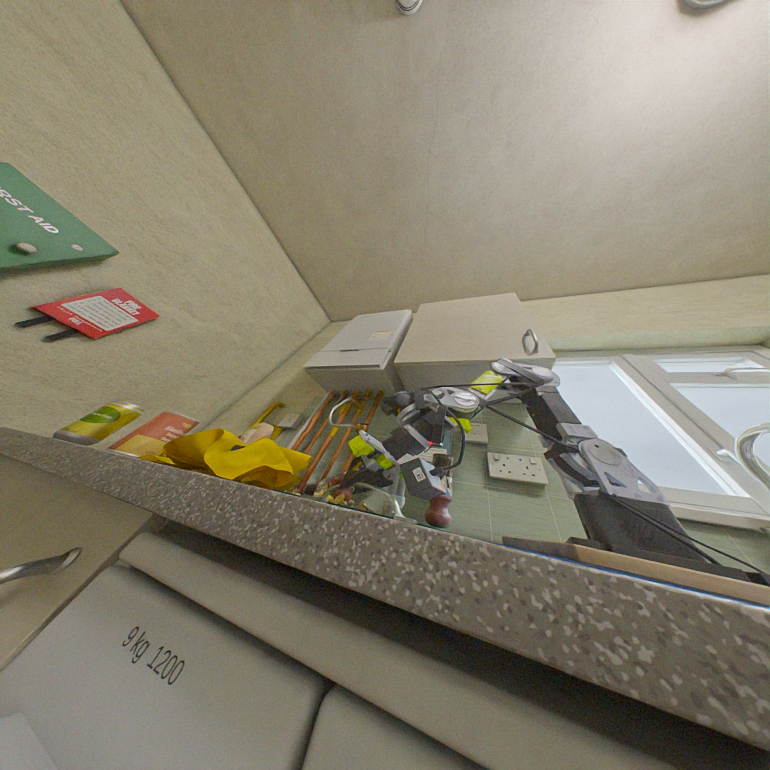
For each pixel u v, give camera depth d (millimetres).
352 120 1049
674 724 97
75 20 796
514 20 774
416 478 254
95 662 123
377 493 648
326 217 1428
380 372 849
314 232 1524
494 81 884
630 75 816
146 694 109
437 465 361
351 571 111
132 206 918
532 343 681
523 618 87
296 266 1778
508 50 823
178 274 1057
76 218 713
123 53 907
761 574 145
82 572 172
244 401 1273
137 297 923
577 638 81
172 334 1028
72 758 98
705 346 1023
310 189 1317
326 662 106
